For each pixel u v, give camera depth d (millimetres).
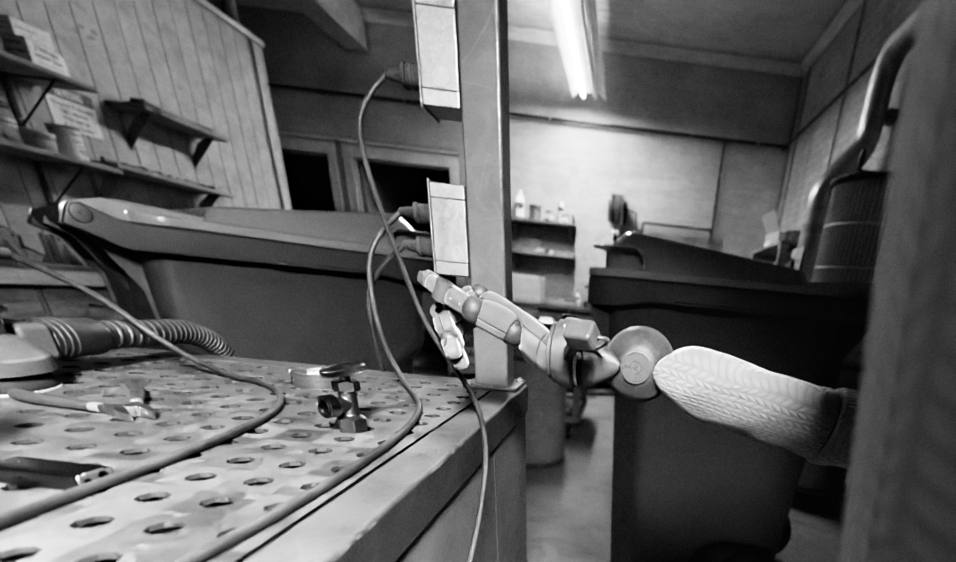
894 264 106
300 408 540
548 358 465
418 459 423
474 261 667
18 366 476
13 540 252
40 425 418
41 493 302
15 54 1991
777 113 4953
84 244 1238
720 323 1341
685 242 5439
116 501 302
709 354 456
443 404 622
